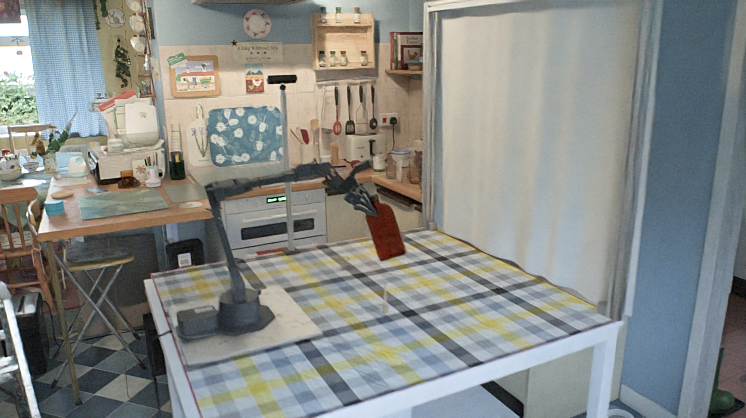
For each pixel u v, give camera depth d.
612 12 1.700
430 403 2.331
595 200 1.858
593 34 1.767
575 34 1.831
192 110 3.474
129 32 5.923
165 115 3.418
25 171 4.475
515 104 2.133
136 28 3.606
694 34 2.149
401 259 2.333
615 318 1.762
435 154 2.659
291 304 1.904
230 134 3.587
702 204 2.214
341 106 3.912
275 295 1.977
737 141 2.067
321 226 3.400
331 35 3.757
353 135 3.799
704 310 2.248
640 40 1.562
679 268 2.343
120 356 3.180
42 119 5.665
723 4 2.032
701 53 2.134
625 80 1.680
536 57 2.011
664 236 2.388
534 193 2.083
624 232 1.689
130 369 3.046
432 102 2.578
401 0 3.939
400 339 1.684
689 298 2.318
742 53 1.983
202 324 1.701
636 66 1.581
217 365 1.555
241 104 3.600
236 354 1.601
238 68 3.540
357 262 2.307
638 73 1.573
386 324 1.779
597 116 1.808
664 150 2.335
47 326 3.541
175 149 3.423
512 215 2.251
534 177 2.072
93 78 5.781
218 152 3.564
